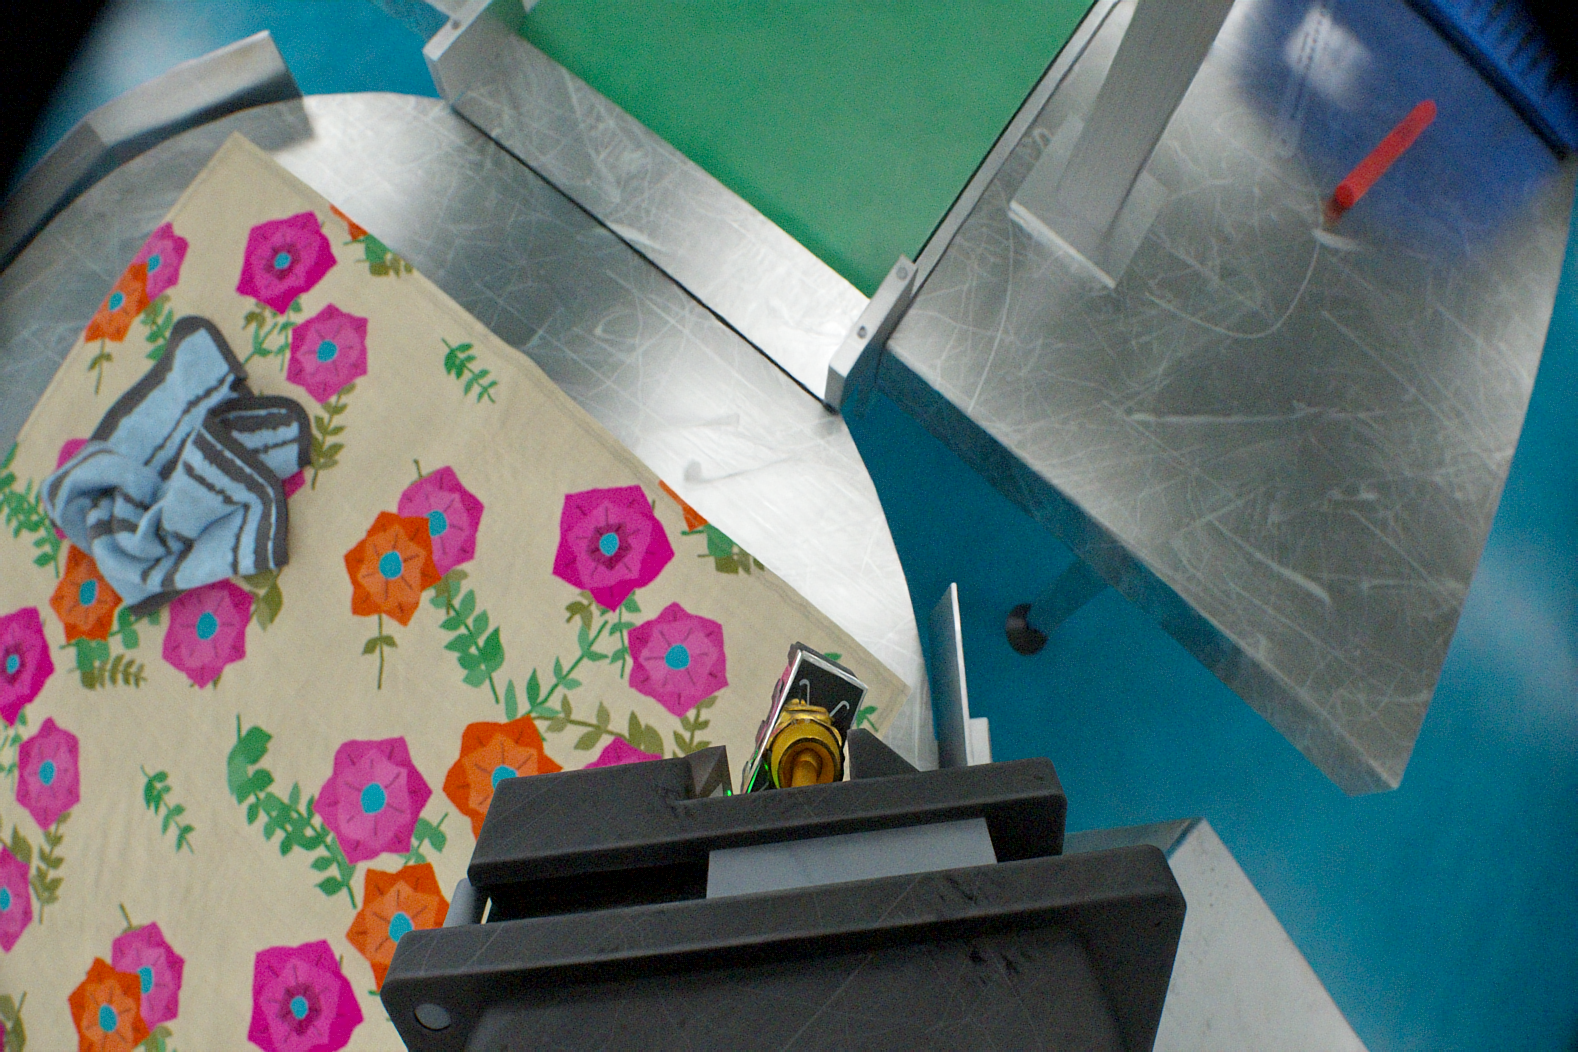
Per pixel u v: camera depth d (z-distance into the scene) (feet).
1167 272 1.625
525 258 1.555
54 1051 1.244
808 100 1.623
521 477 1.478
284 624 1.403
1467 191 1.748
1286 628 1.514
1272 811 4.073
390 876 1.348
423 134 1.588
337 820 1.355
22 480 1.406
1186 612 1.542
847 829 0.369
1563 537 4.507
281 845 1.340
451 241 1.551
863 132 1.618
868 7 1.677
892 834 0.368
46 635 1.363
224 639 1.390
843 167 1.601
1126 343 1.589
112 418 1.428
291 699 1.378
